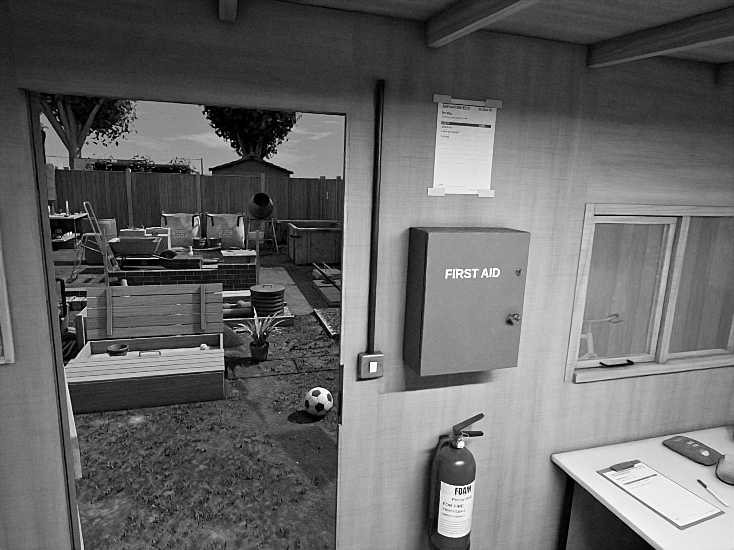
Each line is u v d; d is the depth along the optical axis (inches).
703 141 72.18
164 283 269.11
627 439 79.98
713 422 85.64
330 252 391.39
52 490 54.09
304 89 53.61
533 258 67.23
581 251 69.27
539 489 76.29
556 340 71.34
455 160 60.69
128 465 116.32
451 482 63.03
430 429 67.77
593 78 64.37
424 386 66.06
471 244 57.15
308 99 53.95
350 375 62.35
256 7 50.54
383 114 56.84
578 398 74.93
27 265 48.97
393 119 57.32
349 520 66.75
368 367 61.36
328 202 503.23
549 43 61.42
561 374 72.93
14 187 47.31
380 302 61.56
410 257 60.63
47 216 50.89
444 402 67.57
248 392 157.81
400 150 58.34
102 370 146.68
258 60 51.61
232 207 504.10
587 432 76.94
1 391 50.55
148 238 359.16
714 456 74.63
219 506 103.06
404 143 58.32
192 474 113.71
